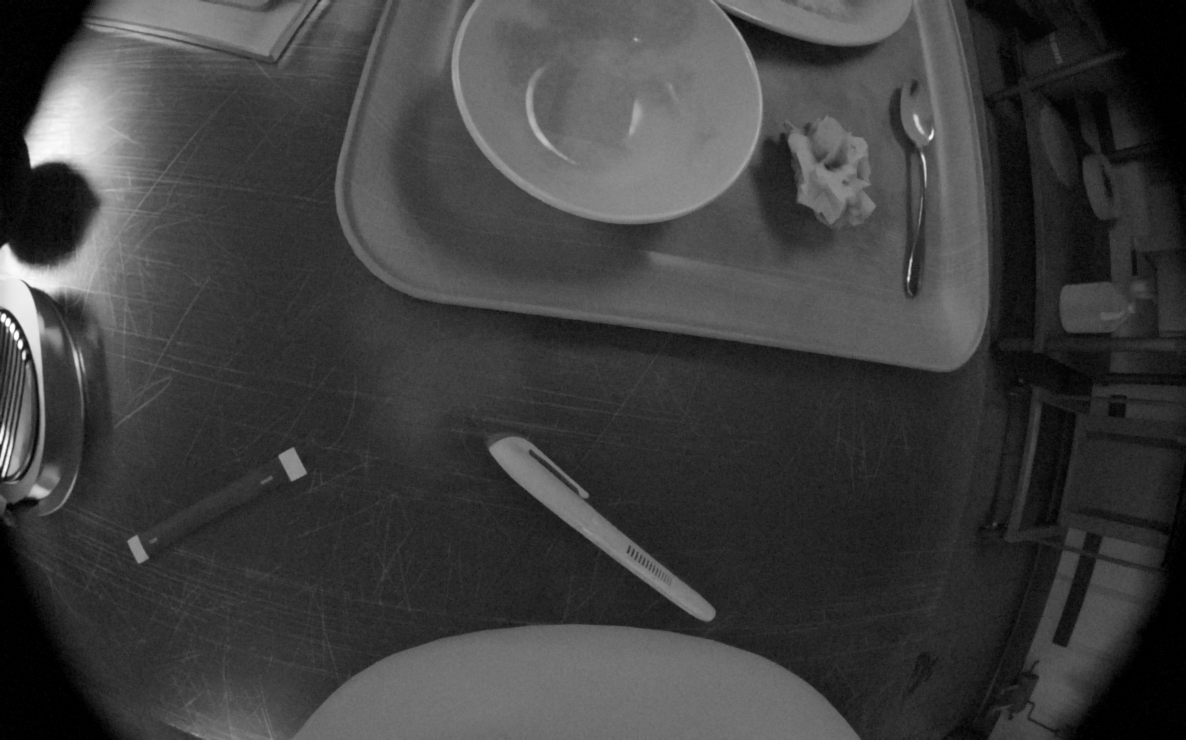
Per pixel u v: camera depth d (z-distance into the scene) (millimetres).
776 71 259
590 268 231
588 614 241
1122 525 1180
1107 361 1446
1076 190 1381
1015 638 1623
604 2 208
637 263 239
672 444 249
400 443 220
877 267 276
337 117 209
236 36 184
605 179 224
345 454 214
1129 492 1185
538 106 220
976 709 1634
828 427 271
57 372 161
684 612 253
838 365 272
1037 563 1650
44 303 160
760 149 256
